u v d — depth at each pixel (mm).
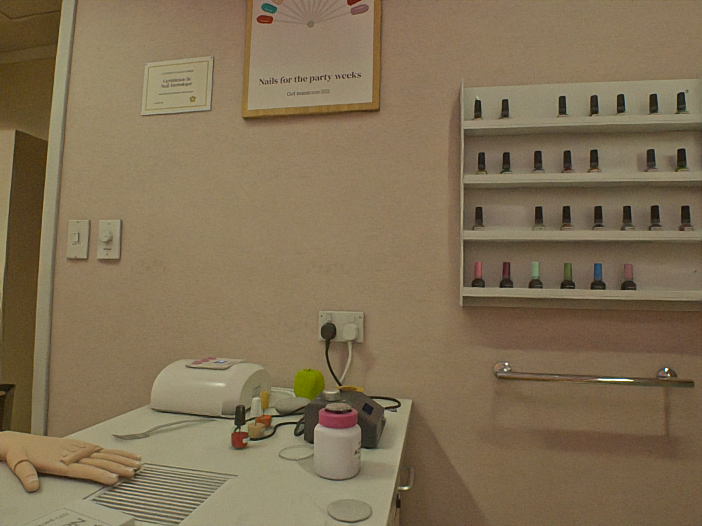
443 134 1084
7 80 3111
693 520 920
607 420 969
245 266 1162
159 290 1207
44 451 580
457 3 1099
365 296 1095
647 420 953
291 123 1164
